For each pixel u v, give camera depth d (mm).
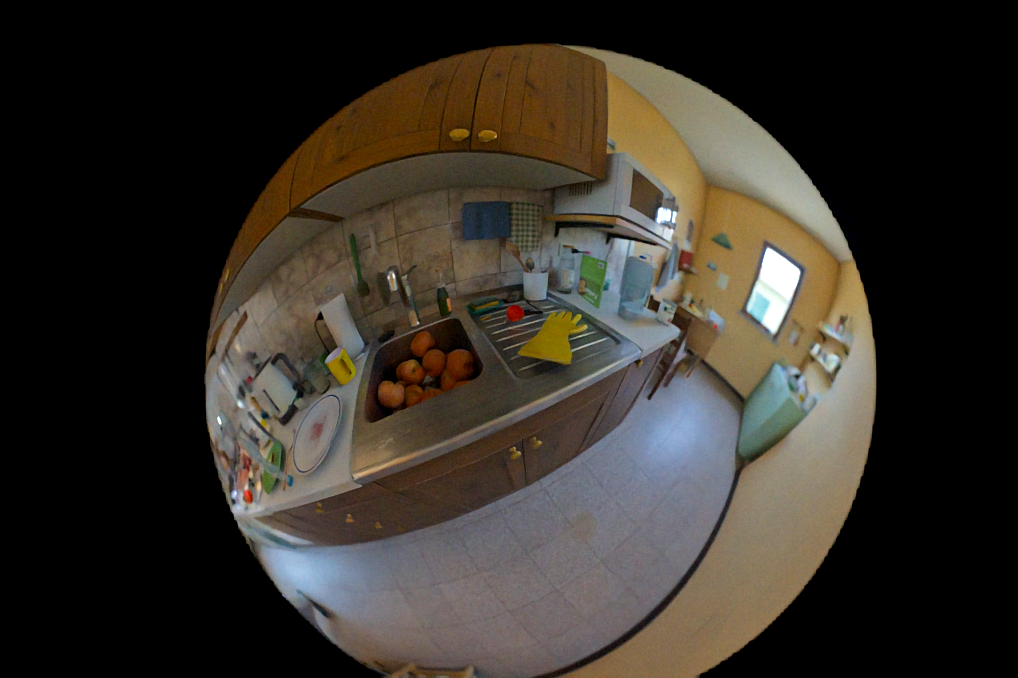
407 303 438
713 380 1808
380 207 231
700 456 1073
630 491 958
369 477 200
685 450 1136
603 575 562
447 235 457
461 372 467
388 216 274
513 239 558
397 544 551
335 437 217
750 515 354
